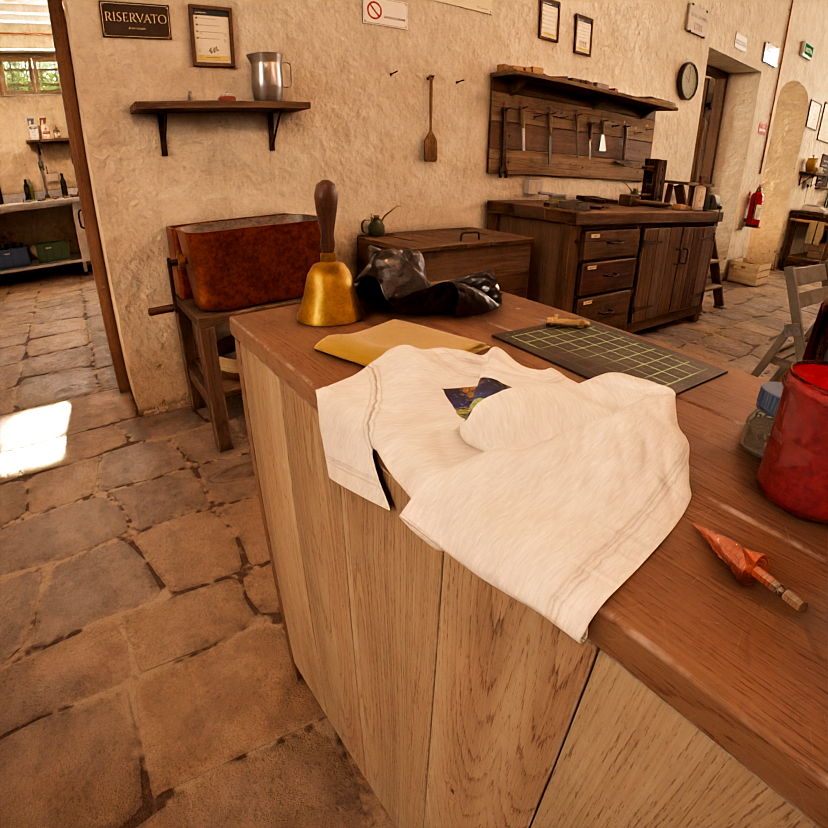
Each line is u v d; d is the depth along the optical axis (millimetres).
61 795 817
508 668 349
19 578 1319
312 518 642
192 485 1784
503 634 344
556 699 309
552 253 2682
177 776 872
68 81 1858
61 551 1435
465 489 341
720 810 214
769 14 4042
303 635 890
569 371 557
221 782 868
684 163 4034
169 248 2010
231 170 2101
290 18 1971
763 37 4111
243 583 1369
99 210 1860
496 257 2506
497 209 2894
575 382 524
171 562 1424
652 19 3191
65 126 5204
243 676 1091
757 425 396
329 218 666
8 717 945
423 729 521
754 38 4028
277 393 633
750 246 6261
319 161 2311
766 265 5049
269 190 2233
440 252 2301
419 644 468
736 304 4308
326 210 659
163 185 1966
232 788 859
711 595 260
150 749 917
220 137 2019
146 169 1903
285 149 2198
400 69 2344
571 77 2972
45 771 853
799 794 177
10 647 1107
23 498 1669
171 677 1075
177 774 875
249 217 2186
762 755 189
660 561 287
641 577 276
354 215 2526
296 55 2050
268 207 2262
